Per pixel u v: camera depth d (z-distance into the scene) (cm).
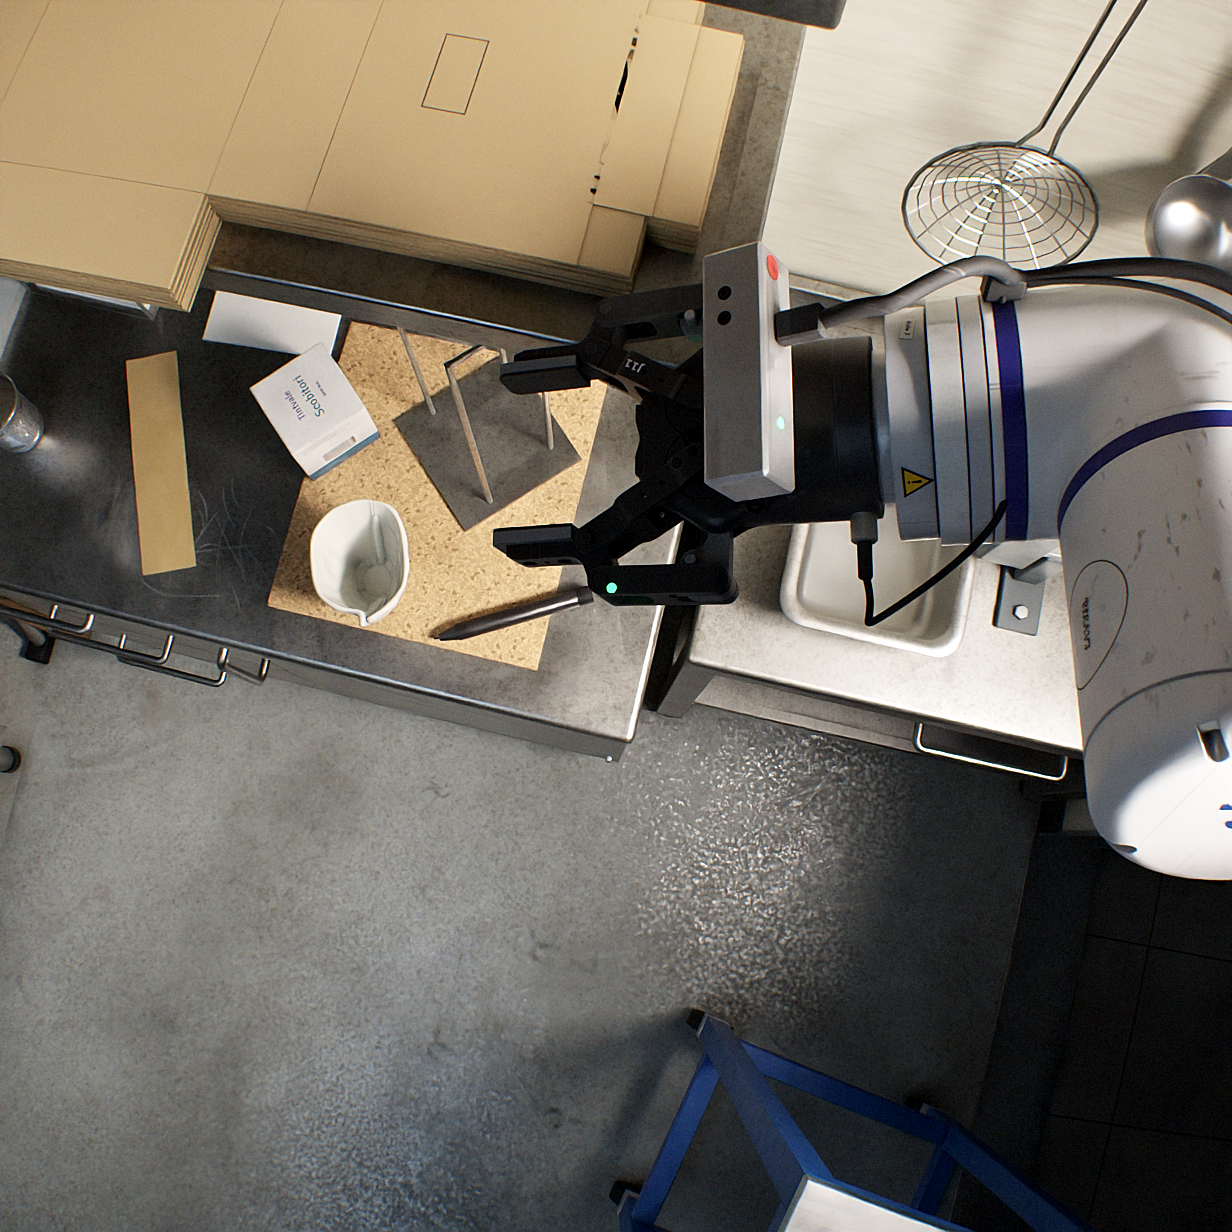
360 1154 171.8
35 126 56.9
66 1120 171.5
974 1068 175.5
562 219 56.1
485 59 57.8
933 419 41.5
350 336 100.1
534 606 94.5
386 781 182.5
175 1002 175.5
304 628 95.8
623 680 95.4
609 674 95.5
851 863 181.3
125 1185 169.8
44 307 100.8
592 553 48.5
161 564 96.4
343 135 56.9
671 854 181.1
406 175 56.5
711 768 183.7
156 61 57.7
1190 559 33.2
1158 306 40.0
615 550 50.1
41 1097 172.0
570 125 57.1
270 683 185.0
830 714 165.4
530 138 57.0
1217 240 75.0
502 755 183.5
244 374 99.8
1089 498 38.1
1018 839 182.2
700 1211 171.0
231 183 56.3
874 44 71.1
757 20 62.0
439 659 95.5
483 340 60.4
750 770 183.7
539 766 183.3
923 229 91.3
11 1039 173.6
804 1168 90.7
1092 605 36.1
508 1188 171.3
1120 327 40.0
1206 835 33.3
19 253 55.6
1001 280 41.3
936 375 41.5
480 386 99.0
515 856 180.7
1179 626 32.2
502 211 56.2
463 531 97.1
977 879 181.0
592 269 56.0
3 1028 173.9
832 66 74.4
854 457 43.9
